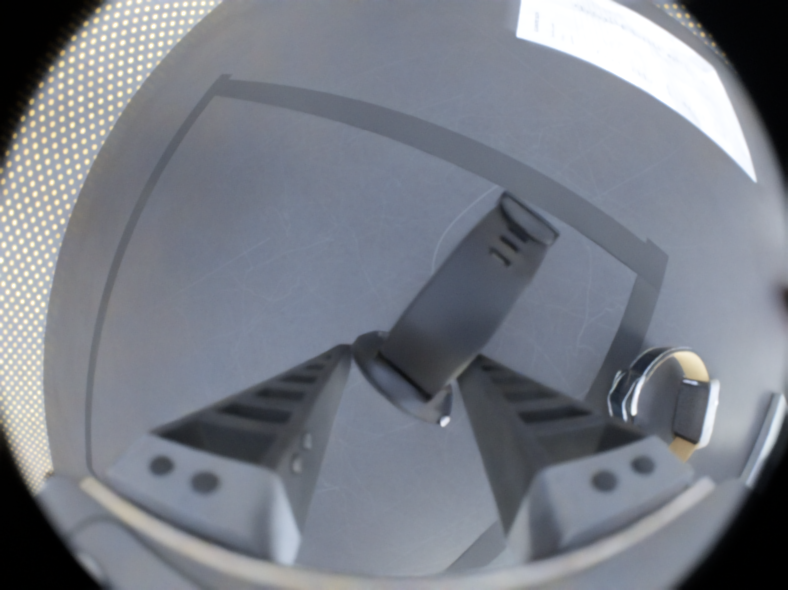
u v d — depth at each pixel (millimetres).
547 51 151
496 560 121
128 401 180
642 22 135
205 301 171
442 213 151
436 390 76
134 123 234
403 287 150
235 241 171
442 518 132
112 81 204
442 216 151
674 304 120
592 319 131
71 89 141
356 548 136
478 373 73
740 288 105
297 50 189
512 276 68
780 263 86
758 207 99
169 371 172
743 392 93
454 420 138
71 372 212
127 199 208
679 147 125
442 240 149
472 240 71
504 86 153
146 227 194
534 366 134
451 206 150
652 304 124
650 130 131
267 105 183
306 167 168
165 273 182
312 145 170
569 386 130
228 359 163
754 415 83
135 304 187
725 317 108
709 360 109
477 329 66
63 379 220
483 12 165
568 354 132
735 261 108
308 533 142
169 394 171
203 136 193
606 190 136
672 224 125
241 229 172
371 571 132
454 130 155
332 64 178
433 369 72
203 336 169
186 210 185
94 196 234
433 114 159
